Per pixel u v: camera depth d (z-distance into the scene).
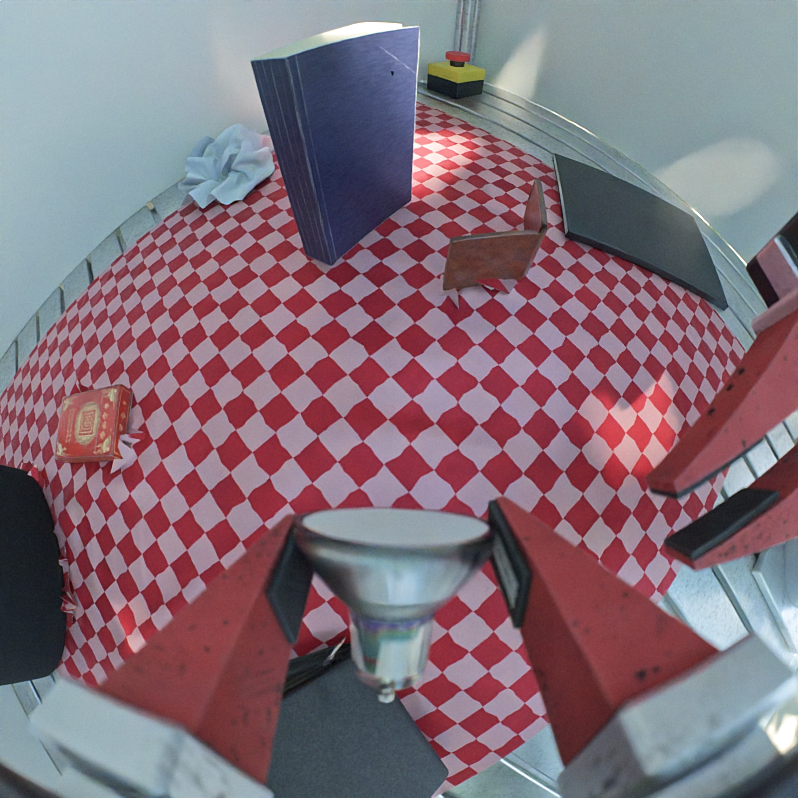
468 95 0.393
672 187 0.332
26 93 0.100
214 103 0.274
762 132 0.154
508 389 0.233
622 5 0.158
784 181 0.168
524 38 0.299
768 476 0.057
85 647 0.165
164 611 0.179
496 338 0.246
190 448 0.222
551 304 0.256
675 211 0.302
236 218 0.295
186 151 0.307
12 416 0.233
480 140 0.339
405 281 0.262
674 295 0.265
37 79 0.098
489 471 0.216
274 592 0.063
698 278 0.263
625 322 0.252
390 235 0.279
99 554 0.194
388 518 0.093
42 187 0.185
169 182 0.326
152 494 0.211
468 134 0.344
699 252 0.278
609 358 0.241
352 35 0.112
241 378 0.238
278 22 0.215
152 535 0.202
